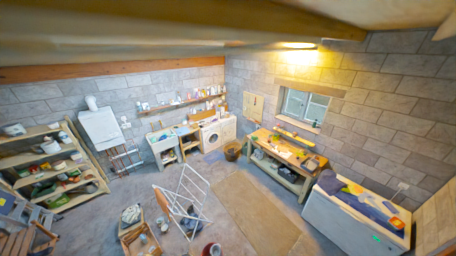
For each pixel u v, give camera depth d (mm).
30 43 1944
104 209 2715
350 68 2031
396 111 1823
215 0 480
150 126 3406
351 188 2114
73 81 2334
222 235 2350
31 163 2372
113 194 2989
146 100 3138
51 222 2305
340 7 732
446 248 1291
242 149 4061
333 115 2386
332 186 2194
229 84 4216
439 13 854
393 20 1090
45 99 2215
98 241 2272
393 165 2010
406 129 1807
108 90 2661
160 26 405
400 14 886
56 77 2181
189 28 455
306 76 2514
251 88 3599
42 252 2027
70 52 328
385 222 1756
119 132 2757
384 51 1741
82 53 340
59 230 2404
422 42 1518
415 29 1527
